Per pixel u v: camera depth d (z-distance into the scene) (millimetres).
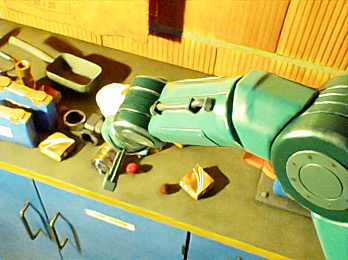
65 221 1060
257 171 931
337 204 306
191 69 1142
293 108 317
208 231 833
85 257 1200
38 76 1090
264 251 814
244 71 1093
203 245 906
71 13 1022
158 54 1150
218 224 841
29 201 1044
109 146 891
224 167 934
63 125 987
